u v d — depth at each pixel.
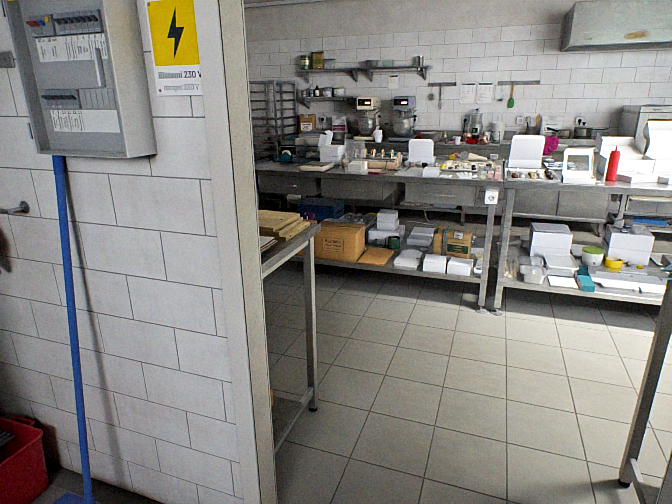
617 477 1.696
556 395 2.162
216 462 1.435
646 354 2.493
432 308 3.063
